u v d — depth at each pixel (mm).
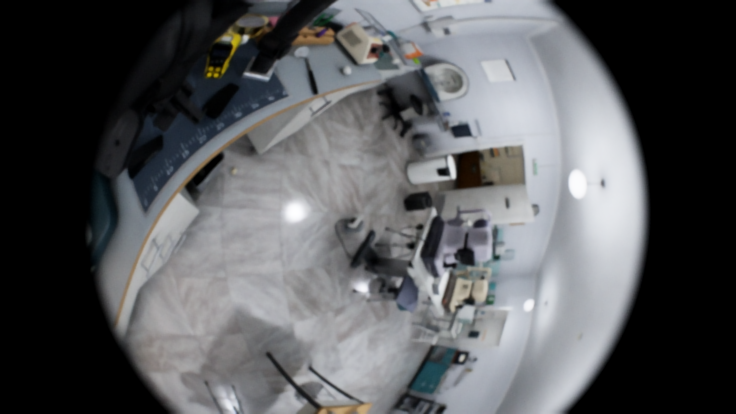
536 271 3296
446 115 2194
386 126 2337
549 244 2466
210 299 687
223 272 818
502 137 2132
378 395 1868
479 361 2626
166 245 315
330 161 1578
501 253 3569
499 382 1553
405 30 902
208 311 642
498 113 1903
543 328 1404
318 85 432
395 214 2335
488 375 2024
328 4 107
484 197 2880
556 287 1524
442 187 4030
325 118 1536
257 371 745
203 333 530
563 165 1394
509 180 5969
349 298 1645
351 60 550
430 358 3373
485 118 2114
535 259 3145
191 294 569
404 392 2653
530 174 2170
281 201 1212
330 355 1360
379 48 535
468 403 1518
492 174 6337
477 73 1614
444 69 1683
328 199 1546
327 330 1395
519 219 2081
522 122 1698
